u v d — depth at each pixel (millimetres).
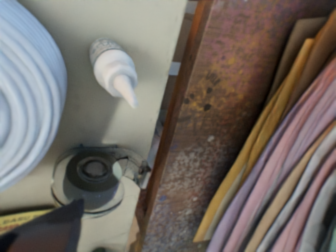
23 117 146
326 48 267
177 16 212
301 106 280
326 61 275
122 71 133
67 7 178
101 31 194
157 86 239
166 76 237
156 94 243
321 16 299
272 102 309
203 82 283
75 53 195
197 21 323
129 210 311
